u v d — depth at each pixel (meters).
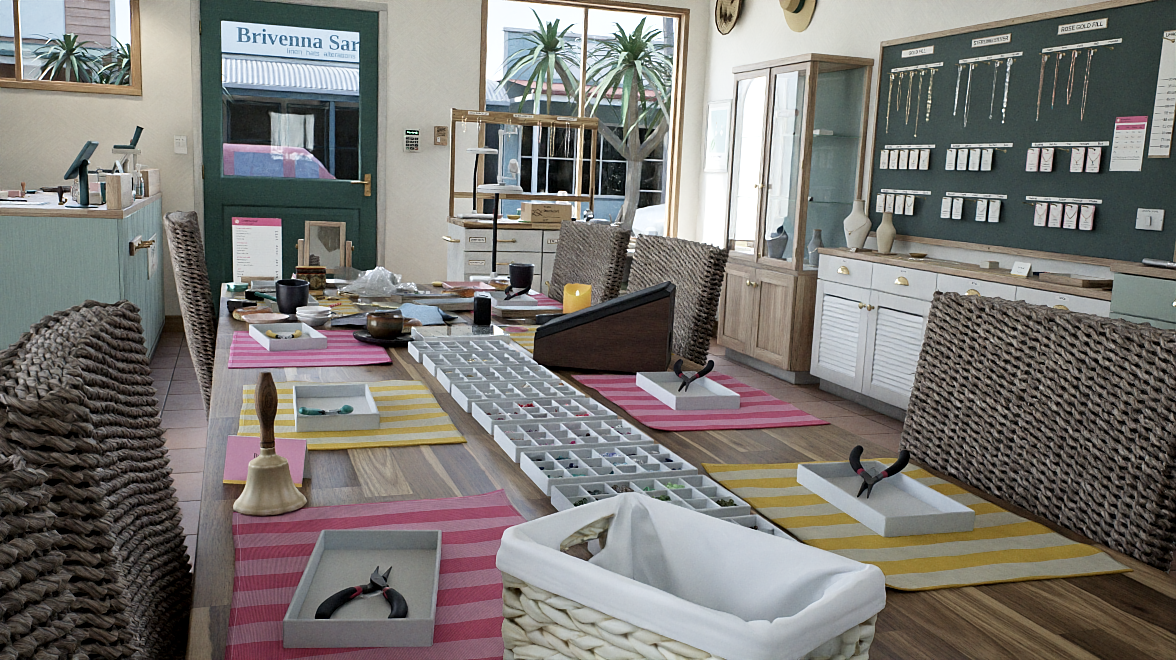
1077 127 4.184
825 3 5.990
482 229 4.757
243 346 2.146
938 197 5.016
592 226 3.056
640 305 1.995
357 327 2.473
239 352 2.068
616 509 0.796
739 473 1.379
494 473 1.337
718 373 2.076
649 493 1.224
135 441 0.977
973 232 4.782
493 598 0.943
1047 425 1.306
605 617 0.657
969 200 4.759
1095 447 1.231
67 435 0.665
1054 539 1.172
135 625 0.776
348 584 0.953
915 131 5.178
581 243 3.113
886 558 1.090
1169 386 1.136
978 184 4.745
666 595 0.617
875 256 5.037
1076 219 4.195
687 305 2.331
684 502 1.187
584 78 7.274
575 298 2.670
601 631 0.661
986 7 4.713
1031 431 1.326
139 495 0.961
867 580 0.663
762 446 1.532
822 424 1.683
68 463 0.656
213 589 0.941
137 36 6.202
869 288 5.121
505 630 0.723
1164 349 1.152
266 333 2.257
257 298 2.842
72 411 0.660
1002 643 0.901
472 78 6.950
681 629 0.608
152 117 6.316
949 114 4.931
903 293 4.829
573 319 2.019
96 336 0.888
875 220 5.512
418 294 2.977
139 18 6.192
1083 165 4.157
